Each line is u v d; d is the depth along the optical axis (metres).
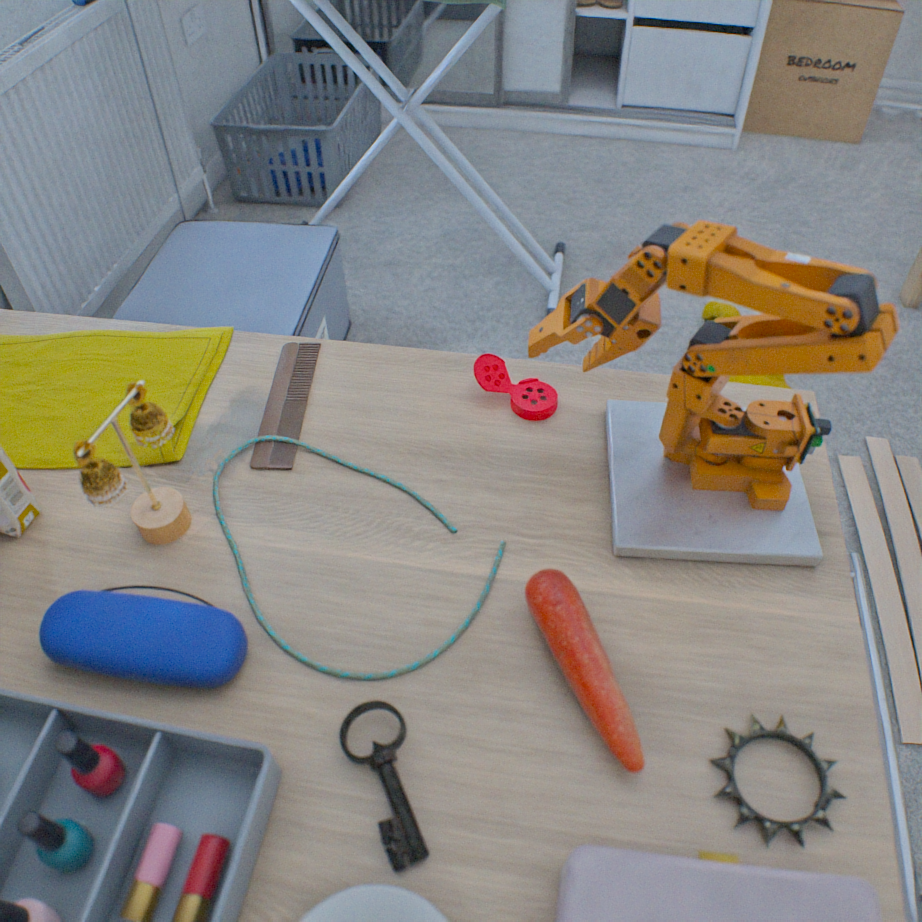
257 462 0.672
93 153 1.716
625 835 0.462
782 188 2.487
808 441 0.589
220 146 2.289
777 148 2.690
